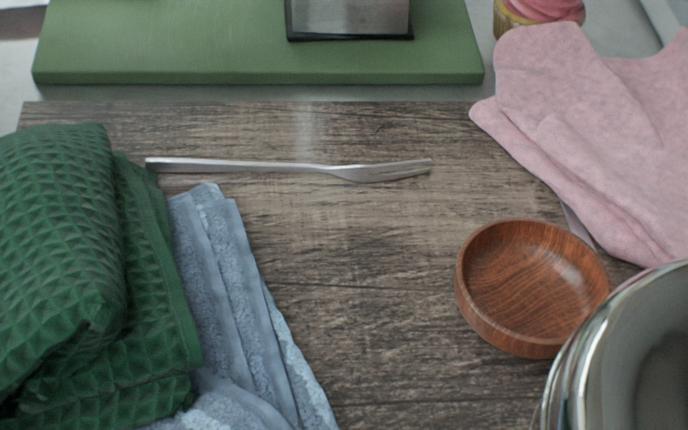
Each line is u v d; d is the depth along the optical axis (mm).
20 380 314
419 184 498
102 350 338
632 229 458
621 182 463
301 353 416
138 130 515
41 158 384
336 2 548
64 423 337
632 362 273
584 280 438
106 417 340
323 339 422
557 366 298
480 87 563
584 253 436
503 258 451
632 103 519
